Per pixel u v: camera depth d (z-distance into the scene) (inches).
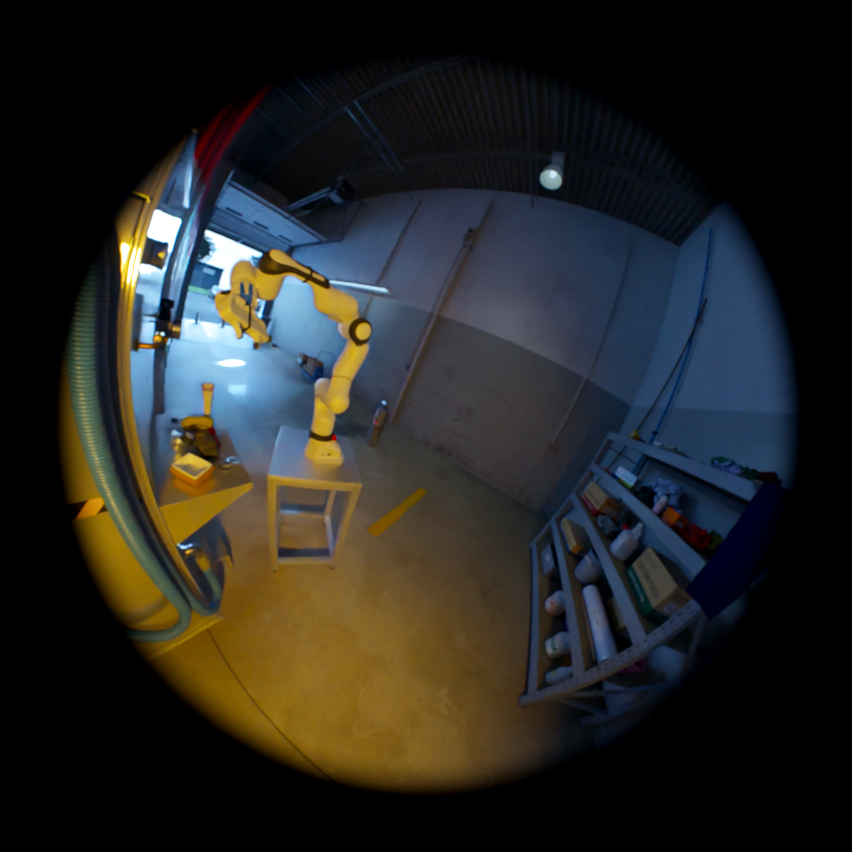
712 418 35.19
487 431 140.24
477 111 50.43
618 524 64.56
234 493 19.81
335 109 54.31
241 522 41.47
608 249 88.58
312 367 171.97
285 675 17.54
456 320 142.87
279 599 30.70
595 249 92.89
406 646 32.95
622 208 69.99
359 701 18.46
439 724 17.21
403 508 83.59
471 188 122.71
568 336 111.48
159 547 9.50
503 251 121.67
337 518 62.88
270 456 71.32
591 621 29.24
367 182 143.64
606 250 89.42
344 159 110.91
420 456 138.47
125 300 4.54
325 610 34.00
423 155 97.80
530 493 129.63
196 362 97.21
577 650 23.92
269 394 116.45
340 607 36.40
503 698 23.52
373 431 118.21
